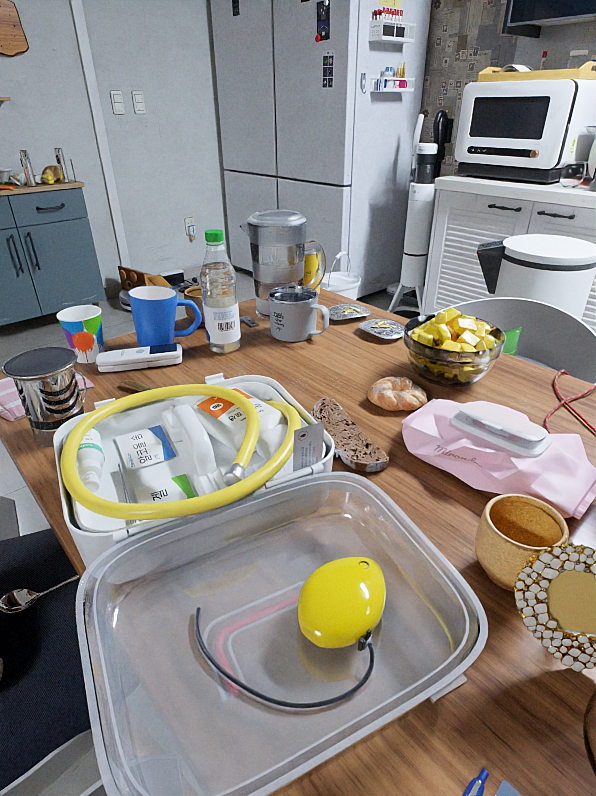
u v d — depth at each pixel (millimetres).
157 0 2945
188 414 588
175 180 3439
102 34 2824
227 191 3652
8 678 663
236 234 3757
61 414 688
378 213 3106
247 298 3403
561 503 554
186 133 3366
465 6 2645
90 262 2866
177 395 669
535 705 401
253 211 3508
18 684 656
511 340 1209
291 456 582
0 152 2712
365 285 3290
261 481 501
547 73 2103
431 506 598
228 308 917
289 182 3138
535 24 2350
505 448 609
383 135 2878
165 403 676
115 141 3084
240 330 1066
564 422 752
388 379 815
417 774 360
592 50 2307
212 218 3746
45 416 680
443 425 664
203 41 3212
